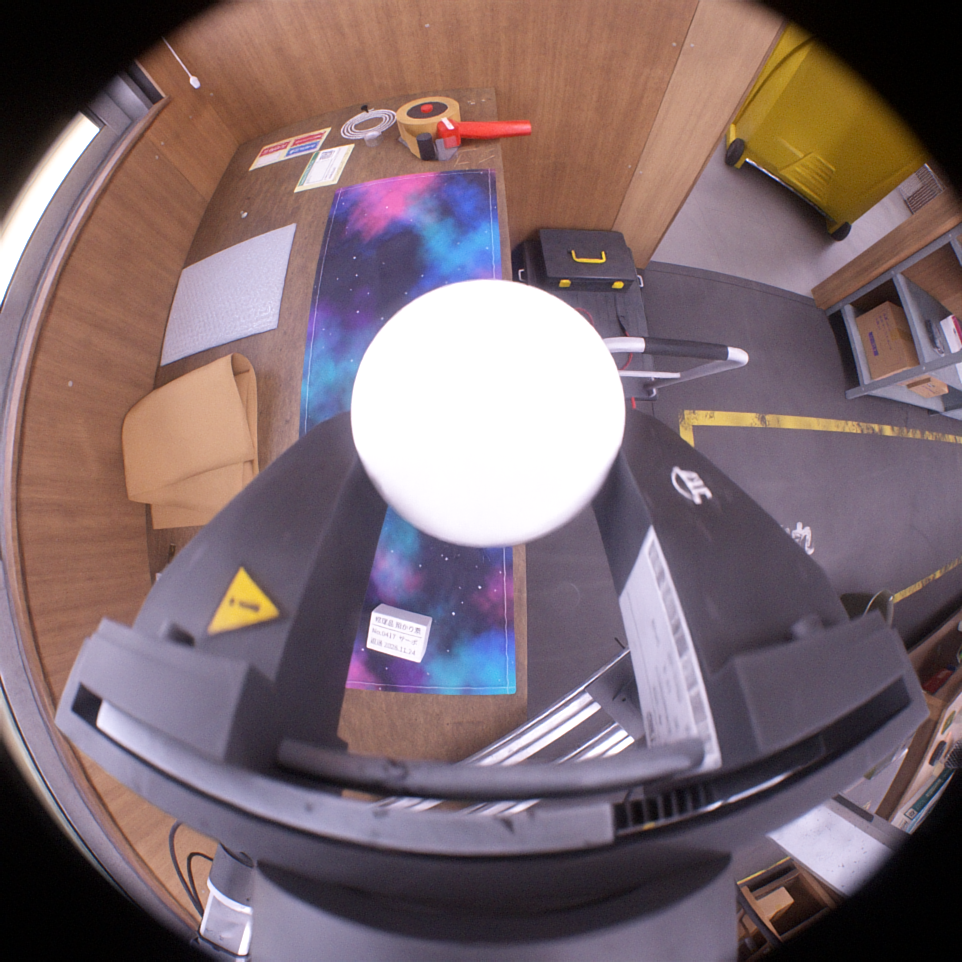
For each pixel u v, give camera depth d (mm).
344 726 410
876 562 1096
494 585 415
